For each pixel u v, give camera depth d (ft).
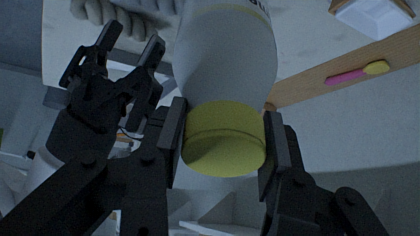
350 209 0.270
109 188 0.285
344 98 2.456
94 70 1.048
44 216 0.221
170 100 3.226
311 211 0.265
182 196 4.904
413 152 1.771
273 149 0.340
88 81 1.001
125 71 2.452
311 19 1.560
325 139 2.563
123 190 0.292
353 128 2.312
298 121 2.920
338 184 2.327
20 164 8.800
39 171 0.899
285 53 1.986
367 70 1.968
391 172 1.907
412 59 1.779
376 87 2.170
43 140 9.408
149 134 0.354
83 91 0.988
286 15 1.557
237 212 3.487
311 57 1.997
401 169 1.835
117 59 2.080
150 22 1.675
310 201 0.275
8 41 7.415
